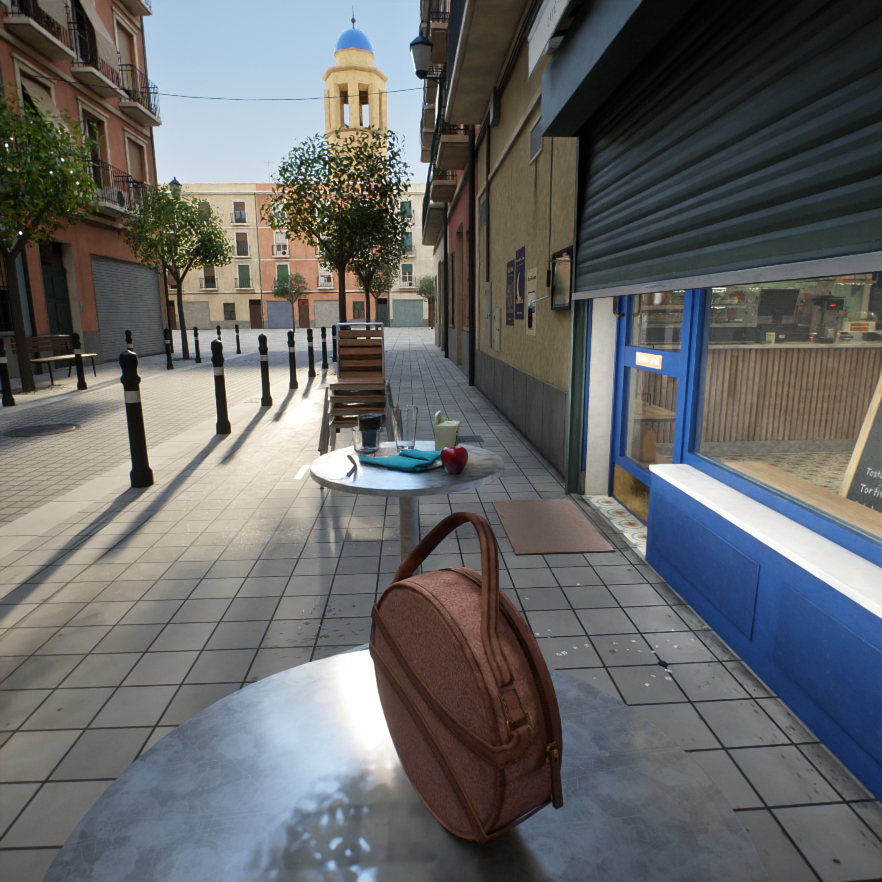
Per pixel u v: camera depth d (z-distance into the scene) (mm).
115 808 536
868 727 1423
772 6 1677
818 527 1847
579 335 3693
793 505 1968
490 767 430
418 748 534
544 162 4767
